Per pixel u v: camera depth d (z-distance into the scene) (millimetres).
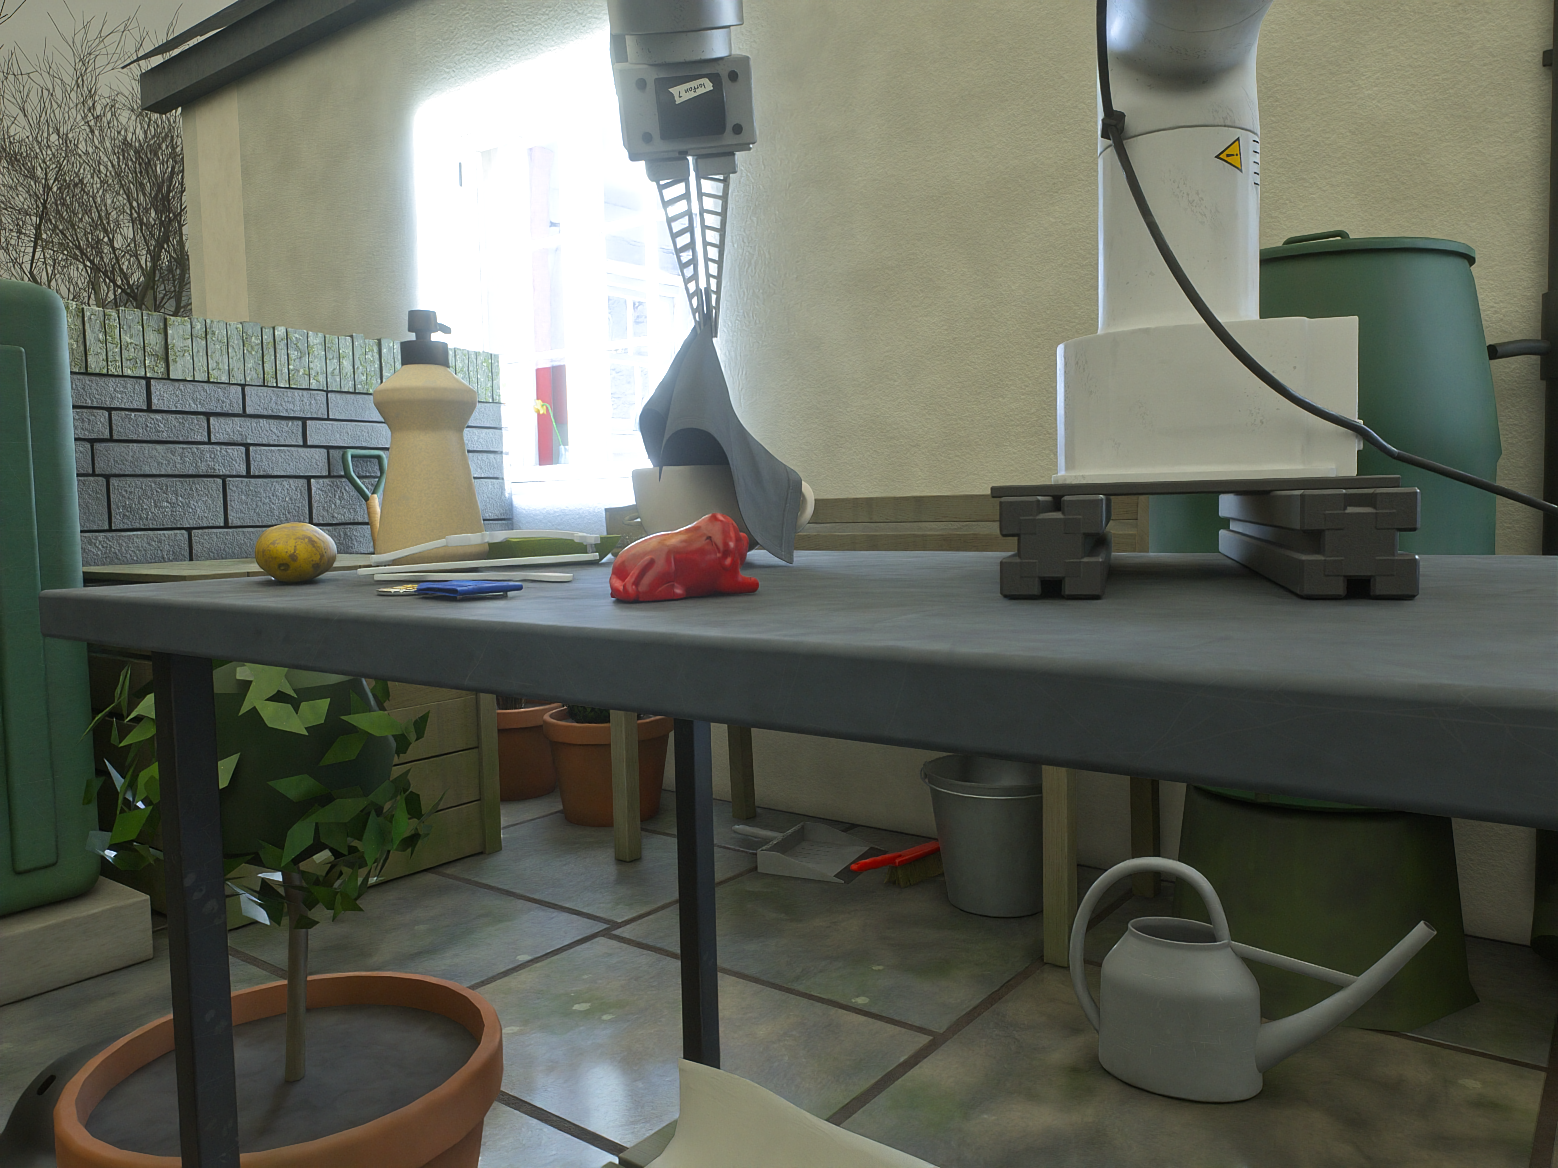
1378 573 415
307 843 953
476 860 2634
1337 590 420
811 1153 873
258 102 4326
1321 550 421
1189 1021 1505
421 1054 1117
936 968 1964
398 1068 1088
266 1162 890
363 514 3168
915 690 308
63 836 2013
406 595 557
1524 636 306
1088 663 279
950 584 548
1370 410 1626
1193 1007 1502
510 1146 1442
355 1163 919
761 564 779
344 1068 1087
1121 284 583
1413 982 1724
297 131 4179
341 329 4092
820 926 2172
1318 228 2133
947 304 2613
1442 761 233
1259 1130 1441
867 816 2842
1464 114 1981
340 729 1001
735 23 646
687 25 628
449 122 3804
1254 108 573
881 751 2804
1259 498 547
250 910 1036
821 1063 1639
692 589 496
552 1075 1622
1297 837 1750
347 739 983
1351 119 2087
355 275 4017
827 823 2874
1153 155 566
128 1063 1094
